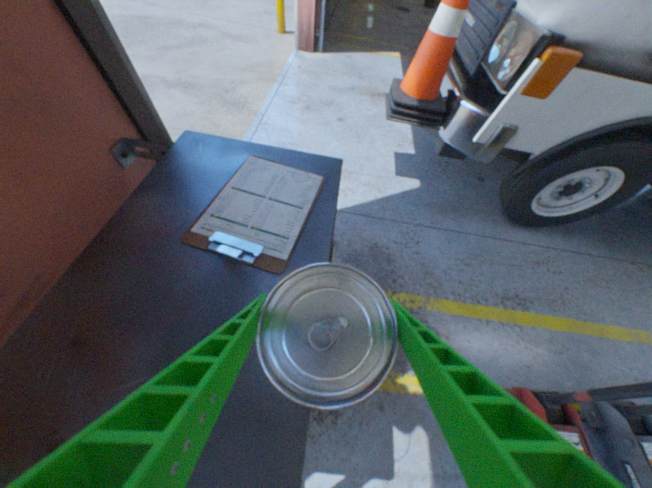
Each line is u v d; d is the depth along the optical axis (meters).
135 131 0.639
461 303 1.444
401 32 4.459
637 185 1.434
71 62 0.467
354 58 3.412
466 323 1.377
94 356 0.335
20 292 0.445
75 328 0.350
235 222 0.488
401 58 3.680
